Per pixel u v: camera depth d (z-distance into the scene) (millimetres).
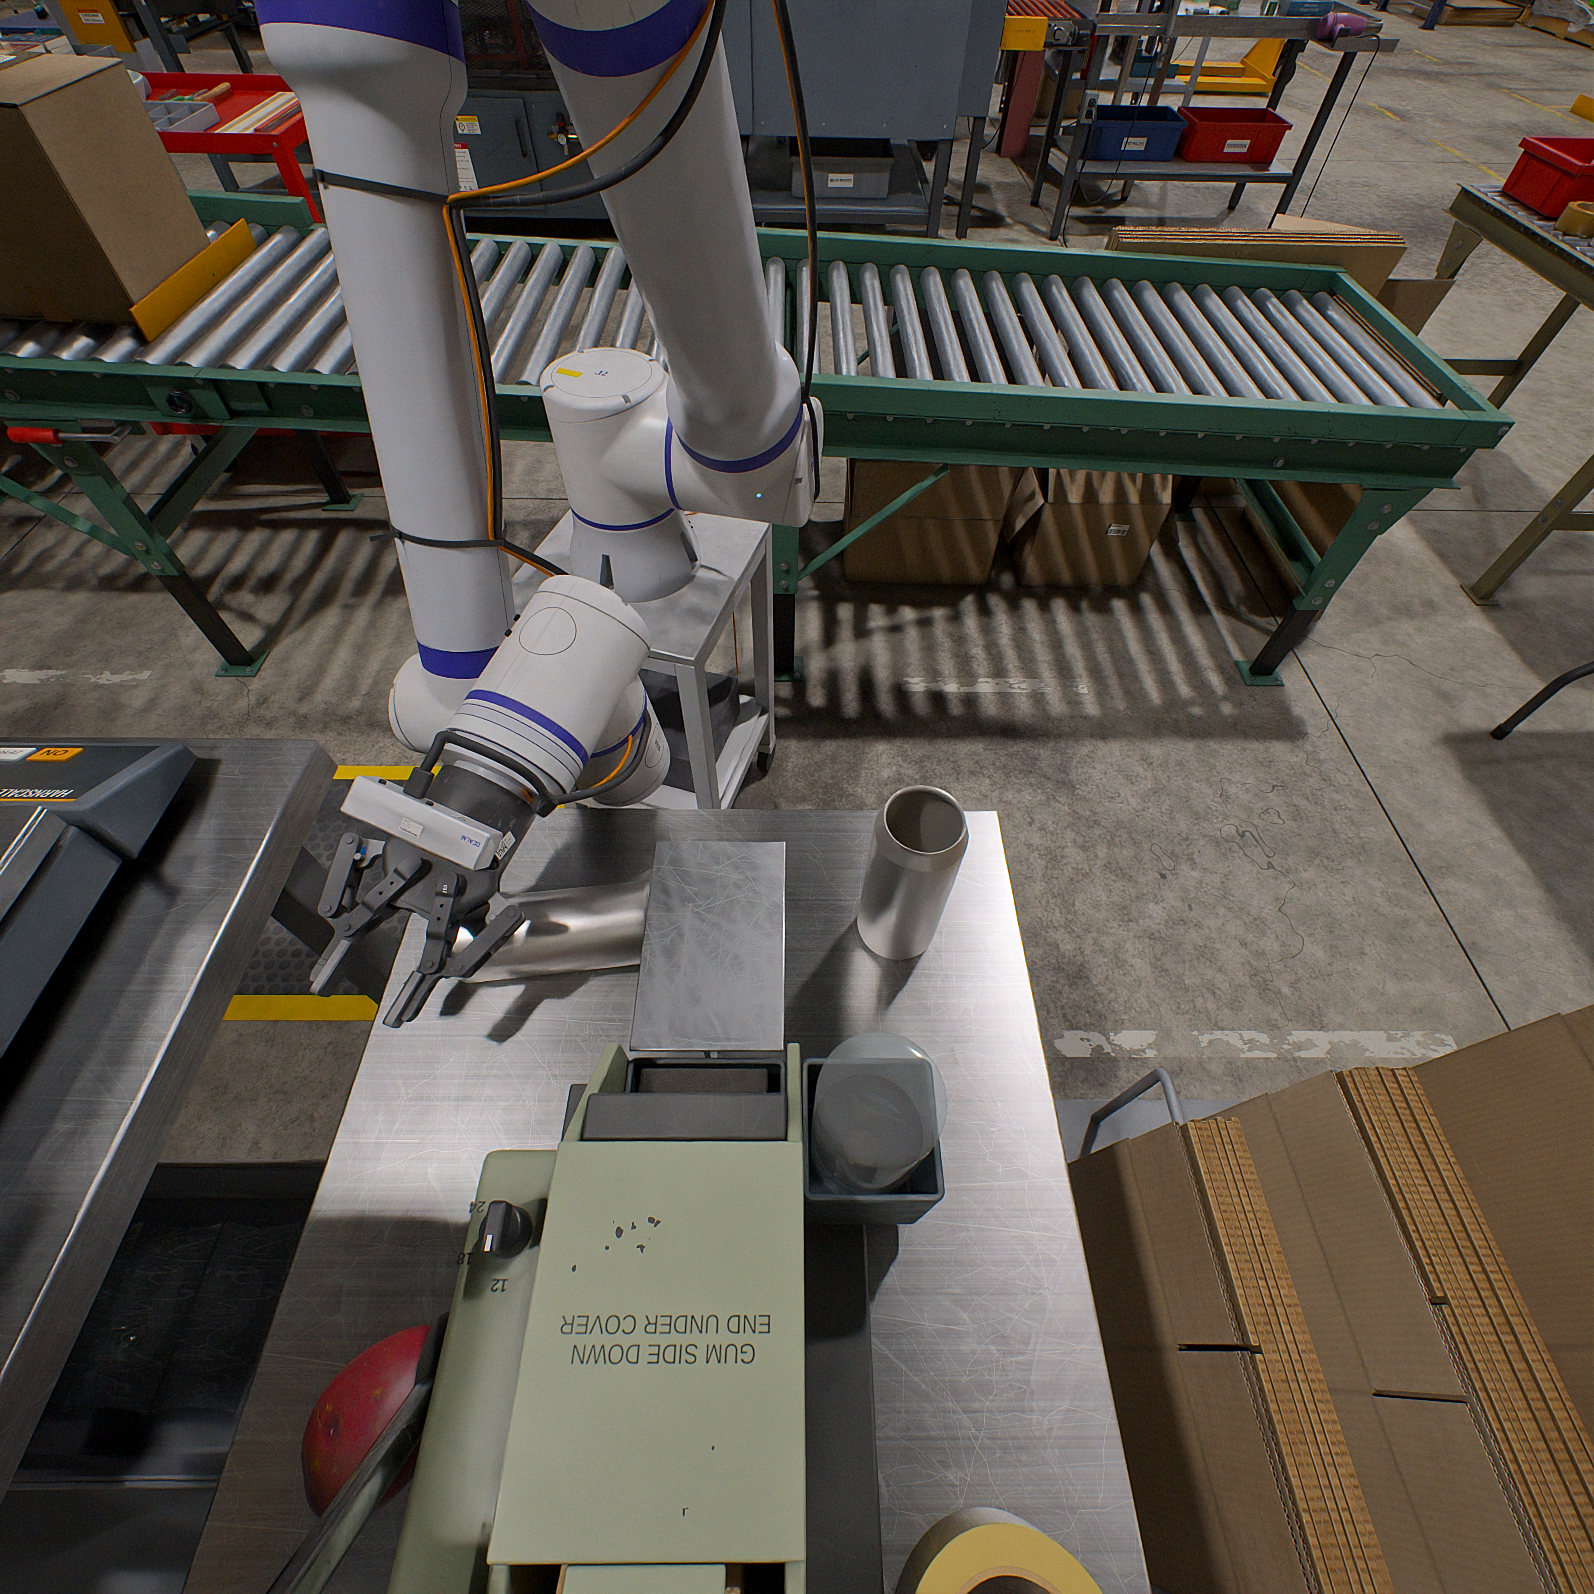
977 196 4196
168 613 2044
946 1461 441
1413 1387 755
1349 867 1623
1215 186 4368
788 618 1800
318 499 2371
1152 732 1845
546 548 1189
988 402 1379
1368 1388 803
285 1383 457
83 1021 486
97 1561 829
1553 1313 835
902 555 2091
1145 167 3603
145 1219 1020
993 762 1781
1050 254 1811
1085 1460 442
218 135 1734
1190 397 1398
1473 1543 690
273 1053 1353
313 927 730
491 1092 559
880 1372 465
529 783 532
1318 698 1923
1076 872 1605
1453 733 1859
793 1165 360
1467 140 5033
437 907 511
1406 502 1547
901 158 3758
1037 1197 523
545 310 3223
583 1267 334
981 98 3263
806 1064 453
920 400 1376
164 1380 919
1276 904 1567
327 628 2019
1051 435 1466
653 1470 295
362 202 470
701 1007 500
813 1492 414
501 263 1696
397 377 525
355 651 1968
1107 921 1537
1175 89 4218
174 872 552
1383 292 1989
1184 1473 764
